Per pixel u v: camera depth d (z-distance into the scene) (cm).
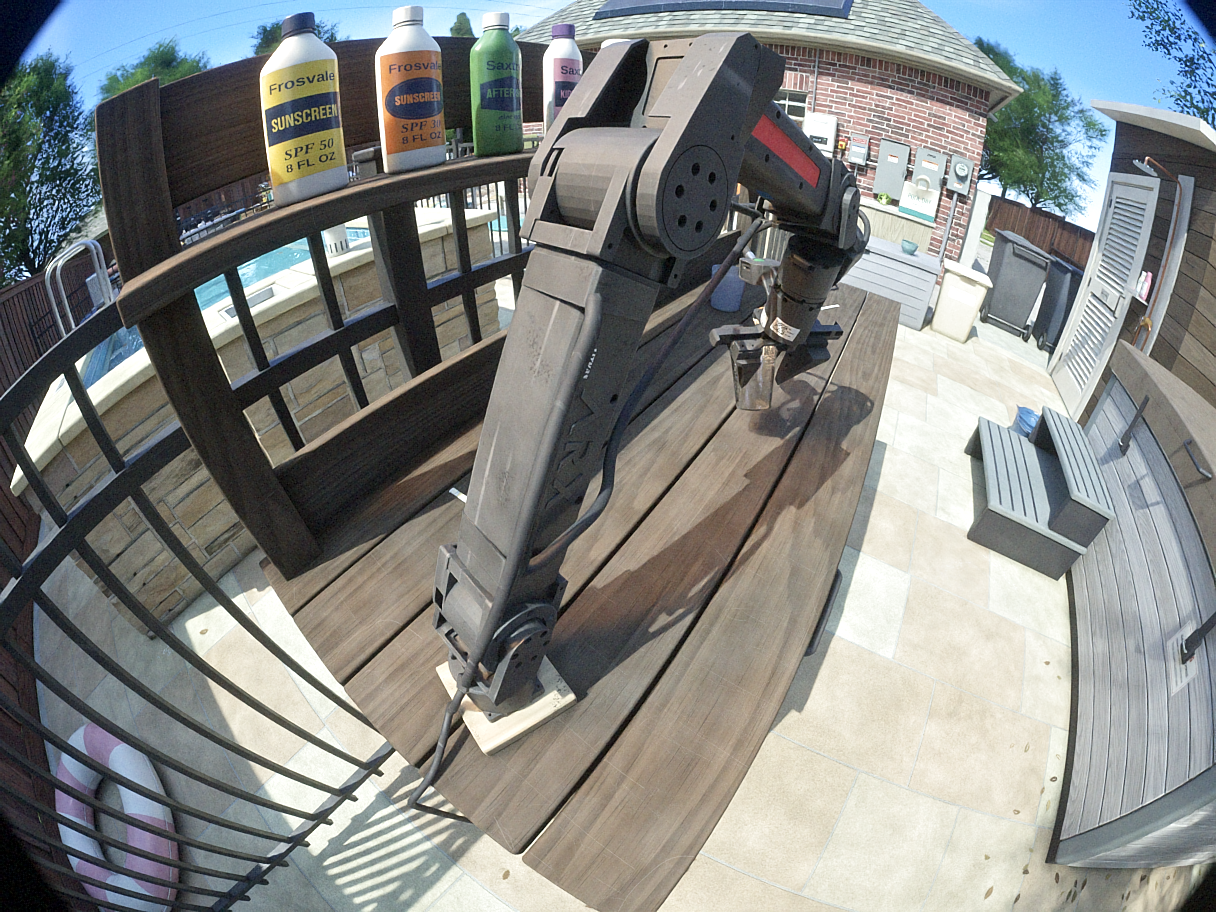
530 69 43.8
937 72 304.2
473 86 34.1
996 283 349.8
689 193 16.6
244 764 80.6
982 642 119.8
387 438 52.1
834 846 78.0
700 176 16.5
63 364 17.7
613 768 29.9
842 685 115.5
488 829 25.2
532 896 70.8
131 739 26.9
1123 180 142.6
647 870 23.4
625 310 19.4
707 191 17.3
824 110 420.3
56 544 19.0
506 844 24.4
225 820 43.2
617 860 24.0
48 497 18.0
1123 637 76.6
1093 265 217.3
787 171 24.1
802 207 29.7
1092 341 220.2
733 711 33.6
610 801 27.8
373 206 26.5
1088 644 96.4
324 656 34.8
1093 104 136.0
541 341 19.8
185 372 24.8
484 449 23.0
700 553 46.8
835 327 48.2
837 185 29.7
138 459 29.1
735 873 75.9
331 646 35.7
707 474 56.2
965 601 134.0
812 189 27.6
